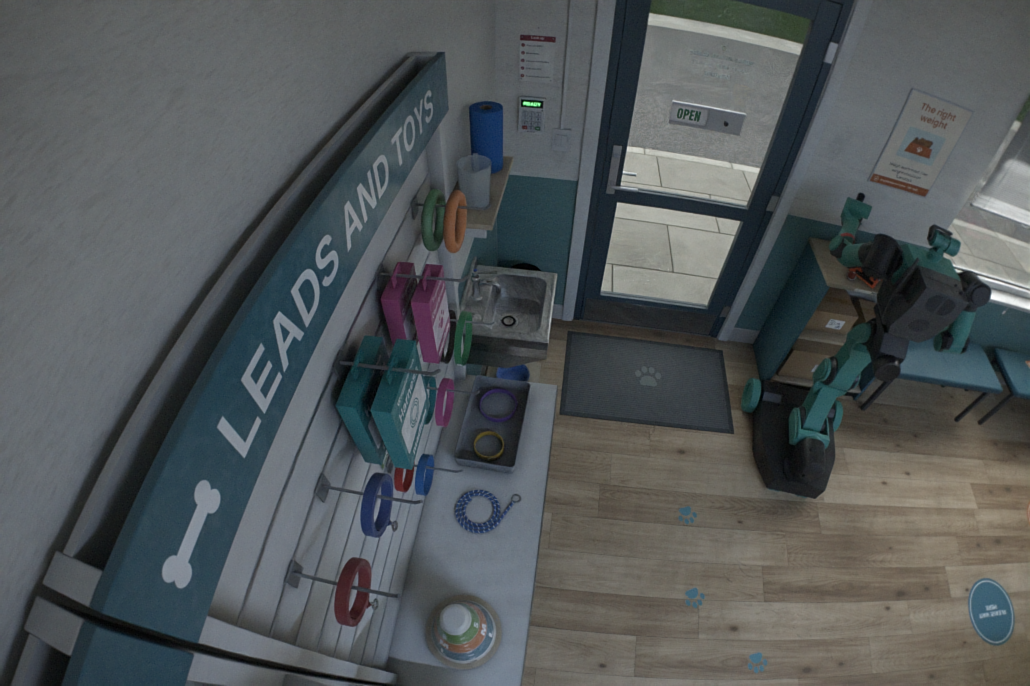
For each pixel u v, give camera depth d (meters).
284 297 0.500
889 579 2.090
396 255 1.002
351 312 0.814
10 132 0.216
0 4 0.174
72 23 0.234
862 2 1.377
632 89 1.901
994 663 1.746
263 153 0.535
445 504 1.520
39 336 0.275
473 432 1.680
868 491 2.404
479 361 2.046
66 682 0.227
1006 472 2.450
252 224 0.545
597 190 2.343
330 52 0.630
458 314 1.546
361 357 0.788
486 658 1.231
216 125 0.438
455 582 1.371
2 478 0.246
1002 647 1.790
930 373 2.380
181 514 0.357
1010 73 1.378
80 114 0.270
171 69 0.351
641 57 1.780
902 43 1.460
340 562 0.861
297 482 0.678
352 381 0.775
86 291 0.317
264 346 0.473
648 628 2.003
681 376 2.857
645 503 2.375
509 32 1.764
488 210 1.464
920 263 1.446
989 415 2.585
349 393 0.761
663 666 1.899
